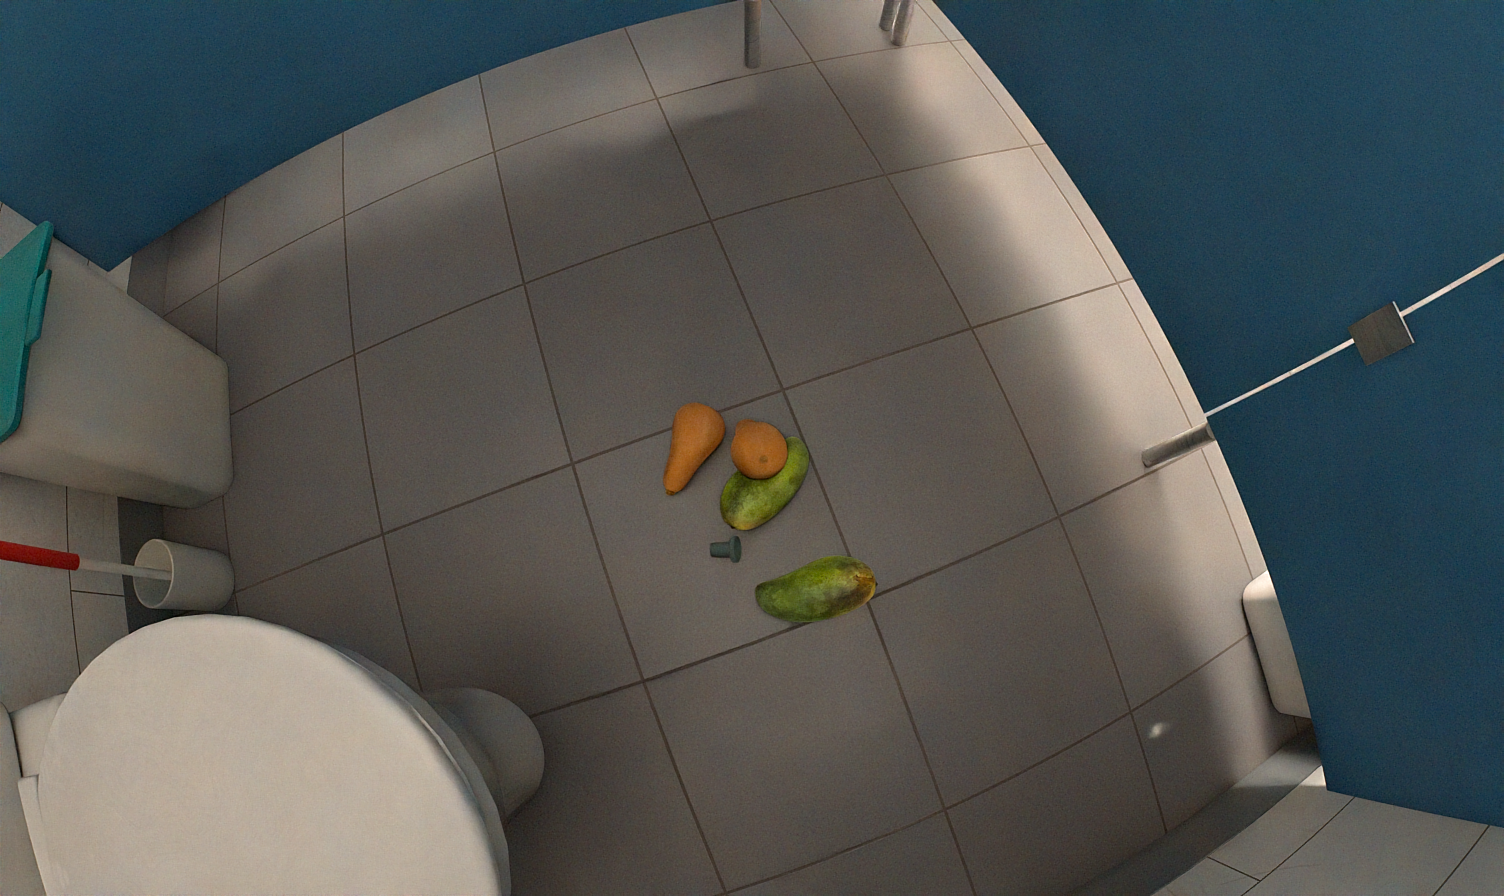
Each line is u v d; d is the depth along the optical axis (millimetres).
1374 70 284
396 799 279
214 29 499
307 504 775
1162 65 501
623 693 721
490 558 759
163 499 689
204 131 621
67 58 393
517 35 744
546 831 676
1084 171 701
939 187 900
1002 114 946
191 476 688
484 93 958
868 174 904
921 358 827
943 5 805
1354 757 485
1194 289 600
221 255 887
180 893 250
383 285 859
